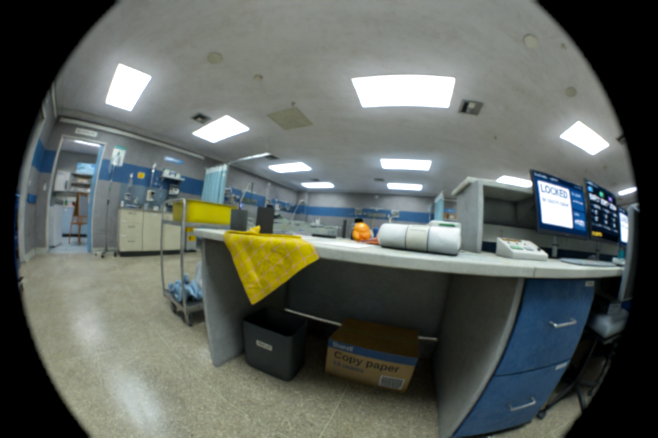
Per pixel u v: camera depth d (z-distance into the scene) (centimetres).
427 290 101.9
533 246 46.2
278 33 108.2
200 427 34.2
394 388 71.1
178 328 97.3
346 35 111.3
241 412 50.0
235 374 73.5
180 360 68.5
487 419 26.1
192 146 365.5
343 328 98.8
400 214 730.6
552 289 24.7
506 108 136.0
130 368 42.5
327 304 125.8
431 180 522.2
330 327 122.0
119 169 208.5
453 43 86.2
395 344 81.7
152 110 186.4
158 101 170.2
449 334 76.8
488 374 31.5
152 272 187.9
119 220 203.8
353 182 680.8
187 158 365.9
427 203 689.4
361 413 57.4
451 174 435.3
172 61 106.2
